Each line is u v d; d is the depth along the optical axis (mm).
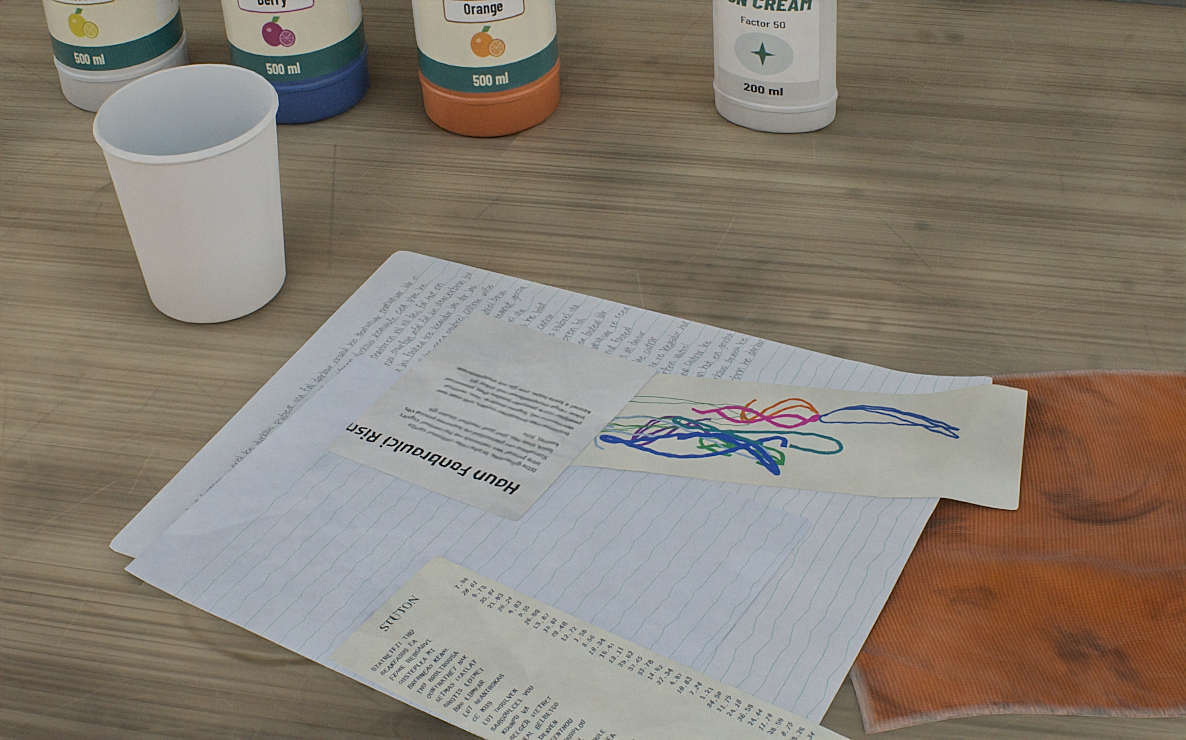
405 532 763
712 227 919
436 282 894
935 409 801
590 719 683
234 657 717
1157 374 817
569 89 1026
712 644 708
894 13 1074
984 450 776
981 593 719
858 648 703
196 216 839
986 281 875
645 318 865
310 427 814
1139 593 707
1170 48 1032
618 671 700
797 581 731
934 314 858
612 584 735
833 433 796
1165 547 735
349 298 888
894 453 784
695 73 1033
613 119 1000
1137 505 754
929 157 958
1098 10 1068
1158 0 1073
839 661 699
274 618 730
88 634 730
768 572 735
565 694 692
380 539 761
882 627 712
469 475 787
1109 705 675
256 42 985
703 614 721
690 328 857
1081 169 943
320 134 1004
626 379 830
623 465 787
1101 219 909
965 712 677
